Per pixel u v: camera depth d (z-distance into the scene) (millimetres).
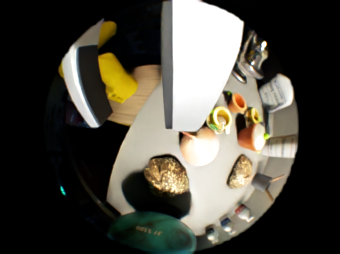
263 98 160
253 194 101
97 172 321
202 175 163
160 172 140
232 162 159
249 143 113
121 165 182
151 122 194
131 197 162
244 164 130
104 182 298
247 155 155
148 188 166
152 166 154
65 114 292
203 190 154
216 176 158
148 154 182
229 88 194
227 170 157
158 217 82
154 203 146
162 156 179
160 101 202
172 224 64
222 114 160
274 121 145
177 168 148
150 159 180
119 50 1277
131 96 338
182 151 127
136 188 168
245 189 128
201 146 104
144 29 592
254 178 122
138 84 347
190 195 154
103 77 172
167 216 94
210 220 115
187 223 124
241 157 148
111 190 167
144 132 192
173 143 182
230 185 129
